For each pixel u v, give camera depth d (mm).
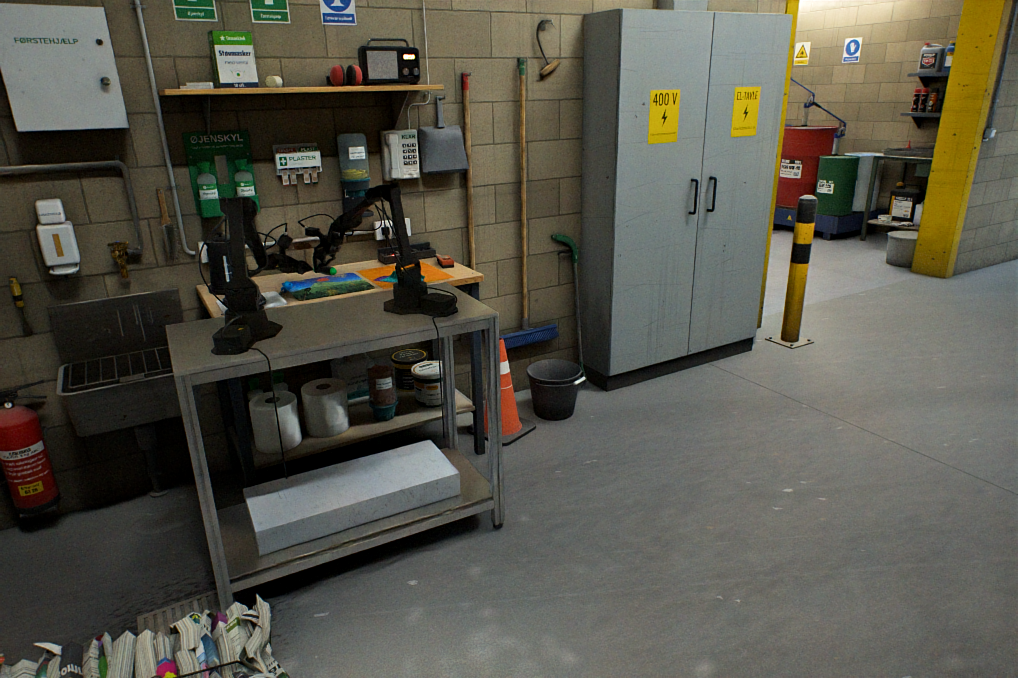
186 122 2709
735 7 3930
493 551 2586
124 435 2930
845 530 2661
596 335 3888
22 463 2625
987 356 4273
